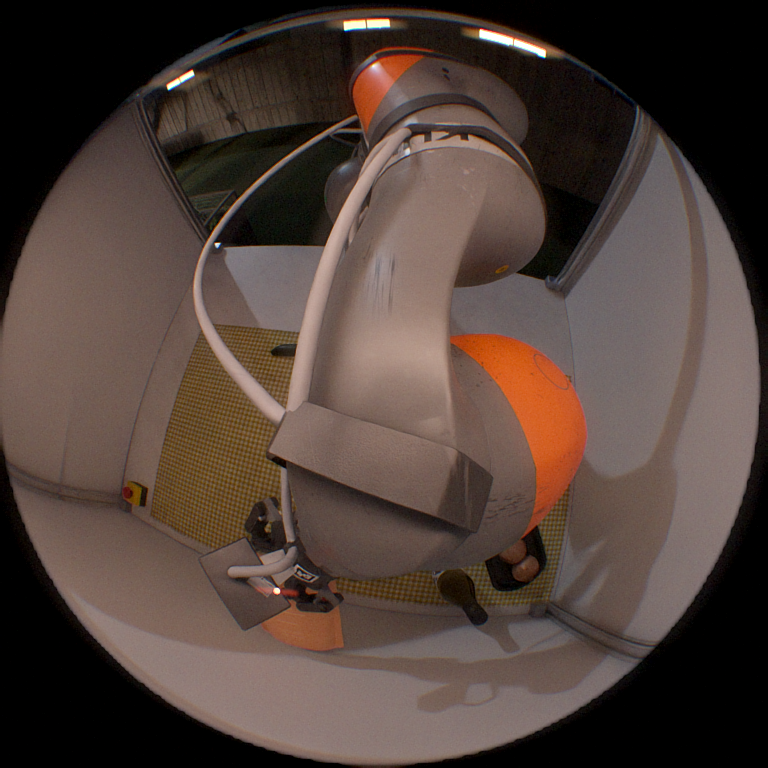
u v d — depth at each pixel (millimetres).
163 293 876
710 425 247
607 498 534
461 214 118
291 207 2380
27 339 298
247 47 2850
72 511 409
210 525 705
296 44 1719
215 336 142
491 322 898
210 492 740
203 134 3315
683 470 302
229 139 3416
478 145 135
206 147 3437
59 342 442
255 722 120
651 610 216
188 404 837
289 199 2434
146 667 117
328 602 236
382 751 101
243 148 3125
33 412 344
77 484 516
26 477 255
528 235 150
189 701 99
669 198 289
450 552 100
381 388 96
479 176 129
